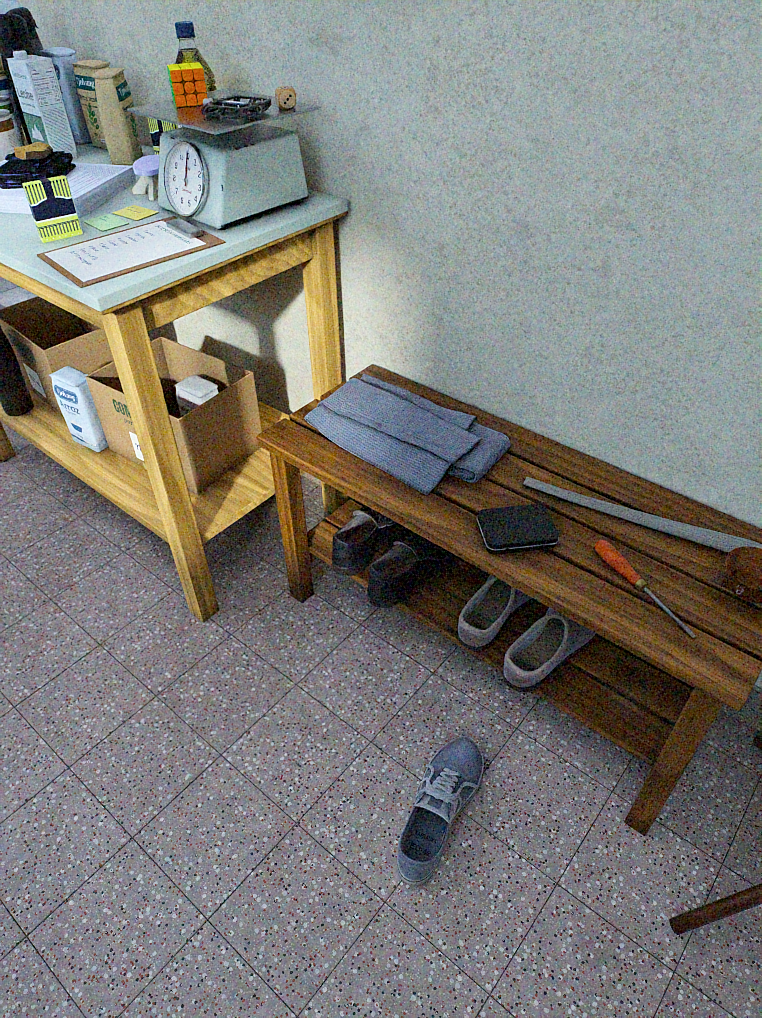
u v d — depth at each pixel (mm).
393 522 1460
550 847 1154
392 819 1193
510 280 1160
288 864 1138
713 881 1110
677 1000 988
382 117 1154
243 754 1287
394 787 1237
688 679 893
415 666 1431
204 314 1819
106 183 1284
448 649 1462
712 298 962
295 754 1286
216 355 1887
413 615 1350
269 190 1185
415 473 1177
